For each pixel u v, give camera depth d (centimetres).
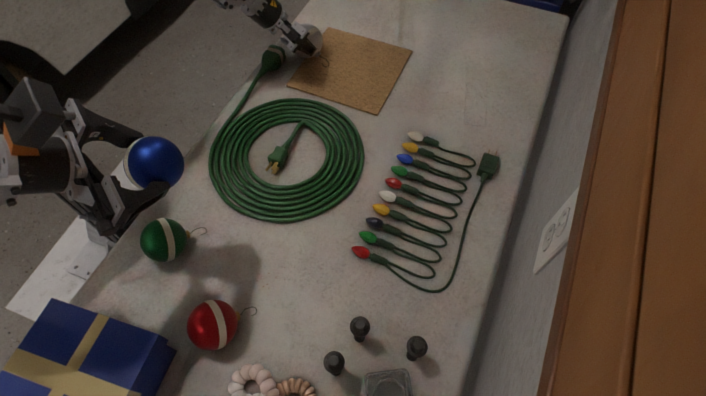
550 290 44.2
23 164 37.9
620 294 24.5
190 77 193.2
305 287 64.4
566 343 29.6
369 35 94.0
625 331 22.5
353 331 55.1
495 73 87.3
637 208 26.6
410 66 88.7
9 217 156.9
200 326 55.2
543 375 30.8
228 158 76.2
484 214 70.4
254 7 73.3
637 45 39.5
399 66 88.3
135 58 200.4
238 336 60.8
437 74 87.4
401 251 67.0
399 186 72.0
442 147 77.7
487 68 88.0
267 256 67.1
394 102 83.6
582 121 58.3
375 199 72.2
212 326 55.2
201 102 185.1
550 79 86.4
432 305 62.7
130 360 51.4
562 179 57.1
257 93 85.5
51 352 52.1
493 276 65.0
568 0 100.2
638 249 24.8
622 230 27.5
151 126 178.5
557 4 118.7
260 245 68.1
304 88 85.5
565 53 100.6
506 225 69.4
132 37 208.3
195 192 73.6
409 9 98.5
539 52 90.3
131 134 50.3
